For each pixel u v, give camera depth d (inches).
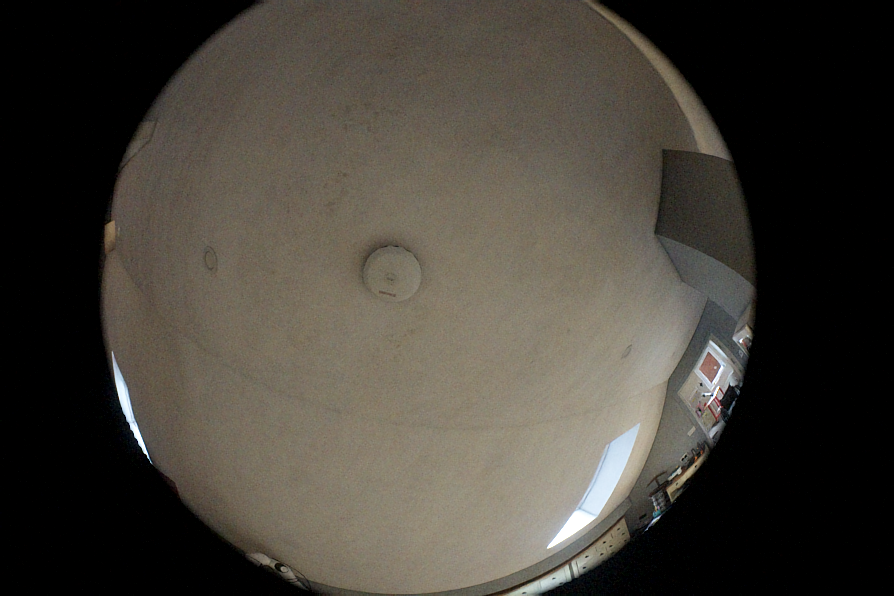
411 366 20.15
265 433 18.51
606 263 17.52
